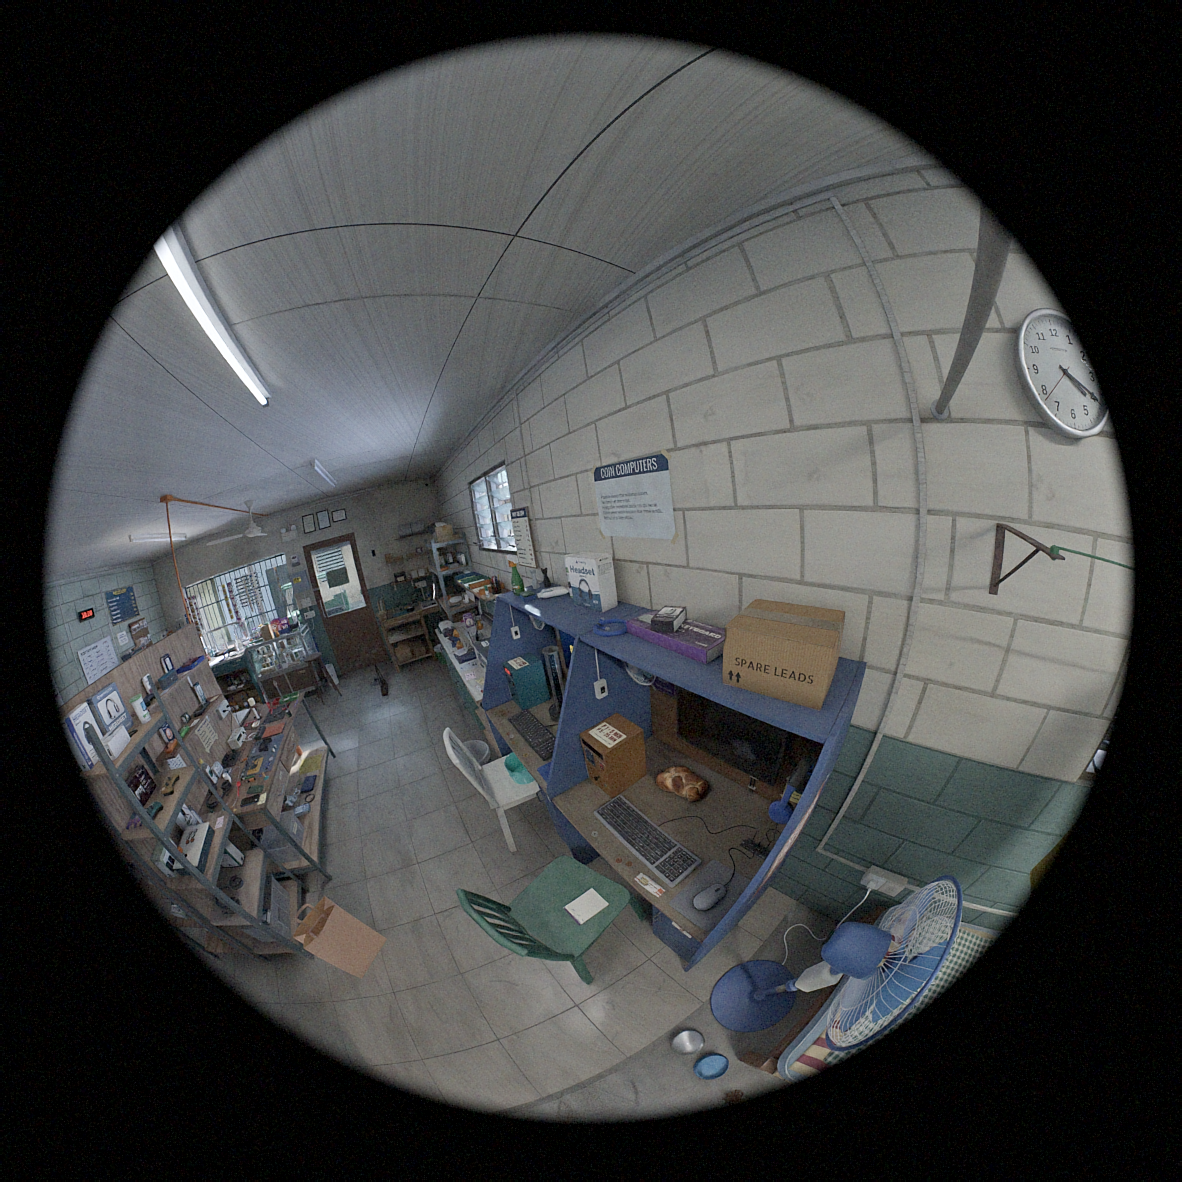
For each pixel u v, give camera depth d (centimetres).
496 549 272.0
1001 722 25.4
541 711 175.0
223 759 95.9
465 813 171.8
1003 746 23.3
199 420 59.4
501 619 180.7
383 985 41.5
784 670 55.6
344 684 364.0
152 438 39.9
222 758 98.5
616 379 106.7
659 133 19.5
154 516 92.7
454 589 496.4
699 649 79.1
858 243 26.4
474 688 200.0
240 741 119.1
